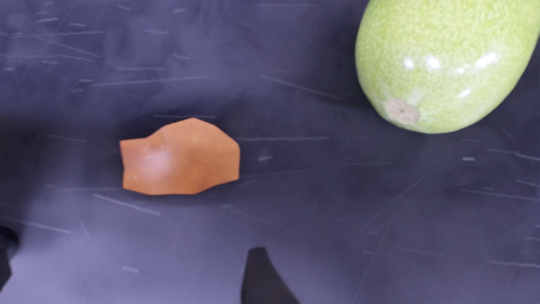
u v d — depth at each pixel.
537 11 0.150
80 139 0.196
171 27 0.206
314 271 0.184
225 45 0.204
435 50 0.142
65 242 0.187
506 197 0.190
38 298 0.182
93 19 0.207
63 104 0.199
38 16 0.207
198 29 0.206
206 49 0.204
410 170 0.192
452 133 0.195
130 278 0.184
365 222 0.188
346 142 0.195
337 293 0.182
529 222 0.187
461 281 0.183
